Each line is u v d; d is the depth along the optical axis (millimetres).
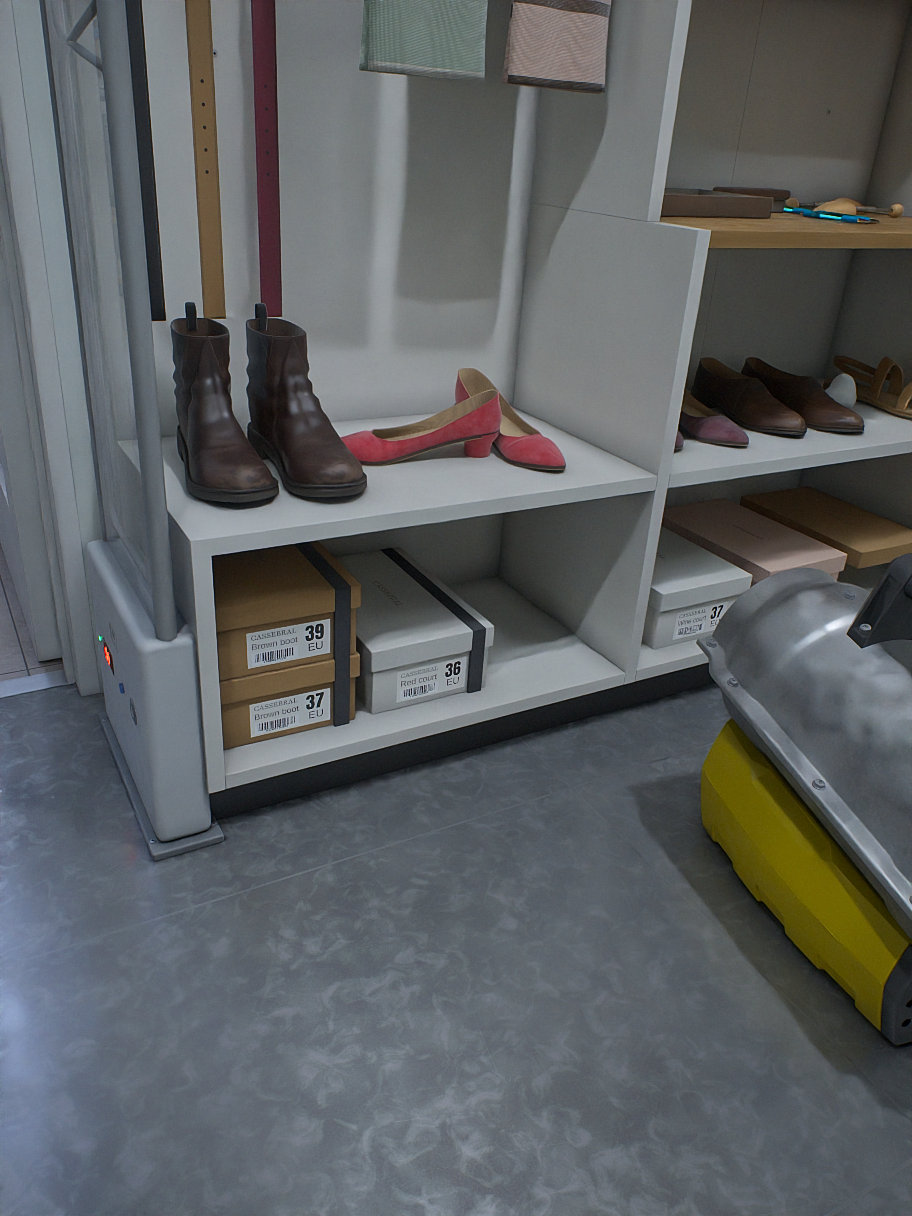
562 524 1549
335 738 1267
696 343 1757
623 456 1383
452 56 1126
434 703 1358
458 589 1701
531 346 1538
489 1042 975
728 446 1475
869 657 1030
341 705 1280
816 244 1285
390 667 1296
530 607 1653
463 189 1411
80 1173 831
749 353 1833
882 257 1798
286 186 1287
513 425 1420
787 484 2050
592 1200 836
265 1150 859
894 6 1651
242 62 1198
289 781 1287
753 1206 840
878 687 999
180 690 1105
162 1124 875
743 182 1654
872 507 1912
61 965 1030
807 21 1578
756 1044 992
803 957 1103
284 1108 896
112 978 1018
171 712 1112
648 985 1053
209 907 1118
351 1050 957
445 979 1043
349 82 1270
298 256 1335
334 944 1079
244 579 1207
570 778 1384
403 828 1264
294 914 1116
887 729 966
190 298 1288
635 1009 1022
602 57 1220
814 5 1571
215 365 1183
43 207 1193
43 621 1546
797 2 1553
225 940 1074
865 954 986
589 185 1345
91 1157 844
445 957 1071
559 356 1477
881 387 1742
